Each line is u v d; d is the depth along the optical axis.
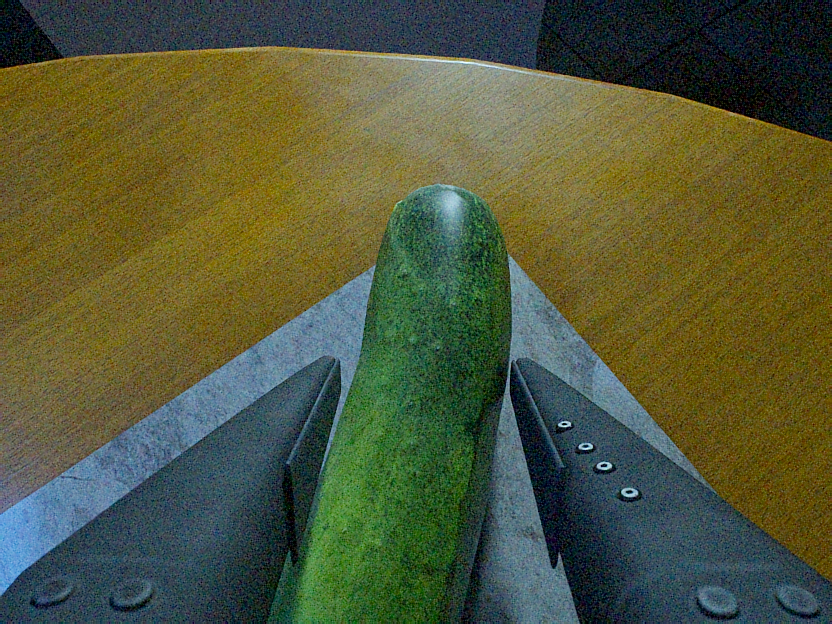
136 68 0.230
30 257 0.202
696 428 0.184
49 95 0.226
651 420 0.183
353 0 0.484
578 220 0.208
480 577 0.168
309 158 0.216
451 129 0.221
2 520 0.172
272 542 0.095
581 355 0.190
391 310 0.158
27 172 0.214
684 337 0.194
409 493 0.135
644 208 0.210
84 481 0.176
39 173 0.214
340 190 0.212
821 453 0.181
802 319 0.196
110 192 0.211
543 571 0.169
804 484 0.178
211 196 0.211
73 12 0.428
